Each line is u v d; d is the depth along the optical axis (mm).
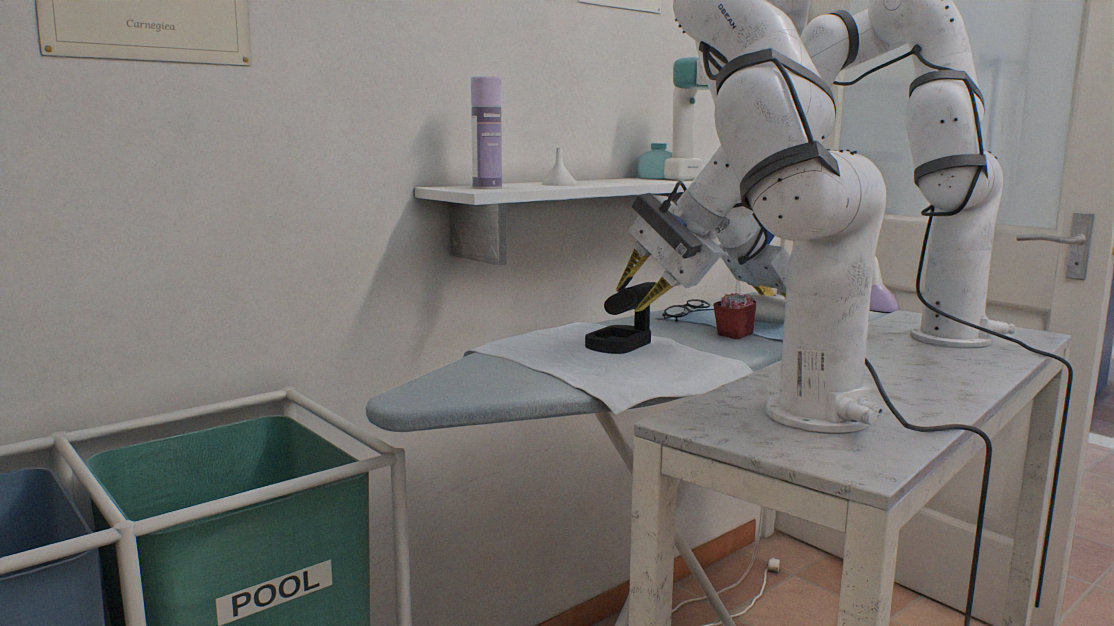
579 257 1899
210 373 1388
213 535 1043
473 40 1619
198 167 1321
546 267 1839
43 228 1193
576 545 2051
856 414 918
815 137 938
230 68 1329
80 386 1260
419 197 1573
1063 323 1899
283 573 1118
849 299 924
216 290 1372
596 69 1840
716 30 978
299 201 1441
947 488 2176
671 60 1992
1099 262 1825
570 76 1795
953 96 1218
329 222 1484
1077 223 1845
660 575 991
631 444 2125
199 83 1301
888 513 782
